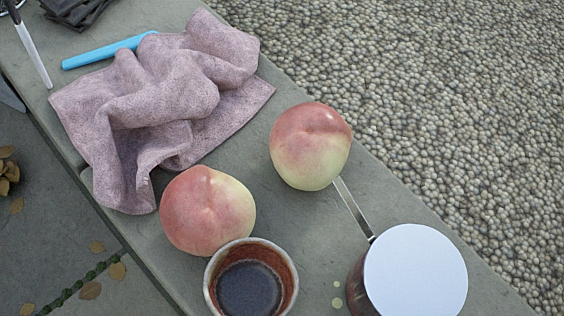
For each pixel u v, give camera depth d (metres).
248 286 0.415
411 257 0.377
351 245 0.455
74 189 1.040
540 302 0.898
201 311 0.413
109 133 0.423
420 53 1.191
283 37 1.175
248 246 0.400
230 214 0.386
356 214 0.389
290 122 0.433
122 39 0.553
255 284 0.416
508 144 1.080
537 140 1.094
